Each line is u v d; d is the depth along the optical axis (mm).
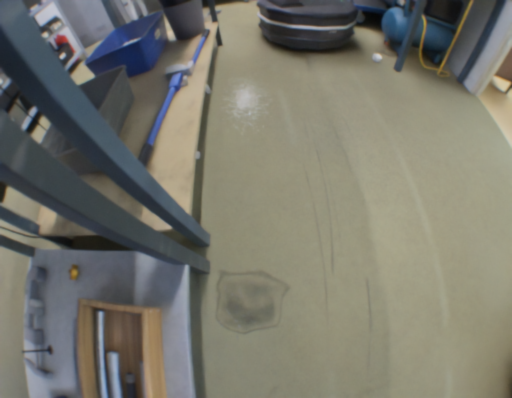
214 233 628
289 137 760
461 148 690
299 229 612
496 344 344
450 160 669
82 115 165
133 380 299
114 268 428
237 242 611
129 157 256
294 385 426
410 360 408
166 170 533
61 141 568
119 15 1685
